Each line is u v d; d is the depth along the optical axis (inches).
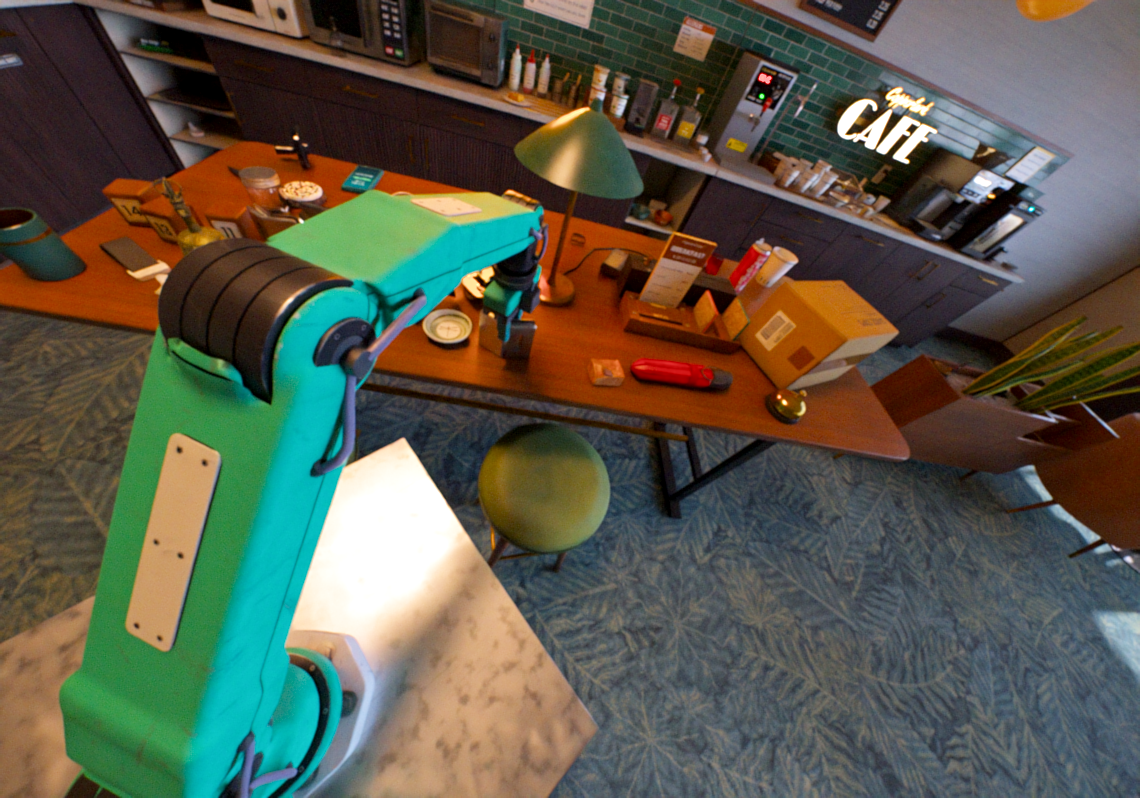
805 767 42.53
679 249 27.51
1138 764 51.87
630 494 60.88
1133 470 64.47
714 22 70.62
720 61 75.84
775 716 45.32
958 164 79.76
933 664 54.60
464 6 63.33
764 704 45.91
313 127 72.56
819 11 67.63
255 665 7.36
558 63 77.94
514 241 13.36
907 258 90.31
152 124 72.28
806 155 90.21
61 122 57.99
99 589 6.19
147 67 67.99
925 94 77.38
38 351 50.92
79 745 6.72
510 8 70.64
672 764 39.98
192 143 76.13
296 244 6.63
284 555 6.81
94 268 22.16
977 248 89.70
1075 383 55.20
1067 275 113.20
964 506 79.98
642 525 57.88
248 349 5.05
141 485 5.87
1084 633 65.61
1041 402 60.54
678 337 31.46
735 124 75.41
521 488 29.79
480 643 18.56
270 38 60.62
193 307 5.05
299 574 7.67
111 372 51.84
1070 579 73.90
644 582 52.33
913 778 44.23
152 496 5.87
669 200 97.33
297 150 33.30
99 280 21.70
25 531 38.25
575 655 44.62
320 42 63.35
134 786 6.75
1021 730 51.18
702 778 39.76
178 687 6.25
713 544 58.76
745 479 68.92
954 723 49.68
